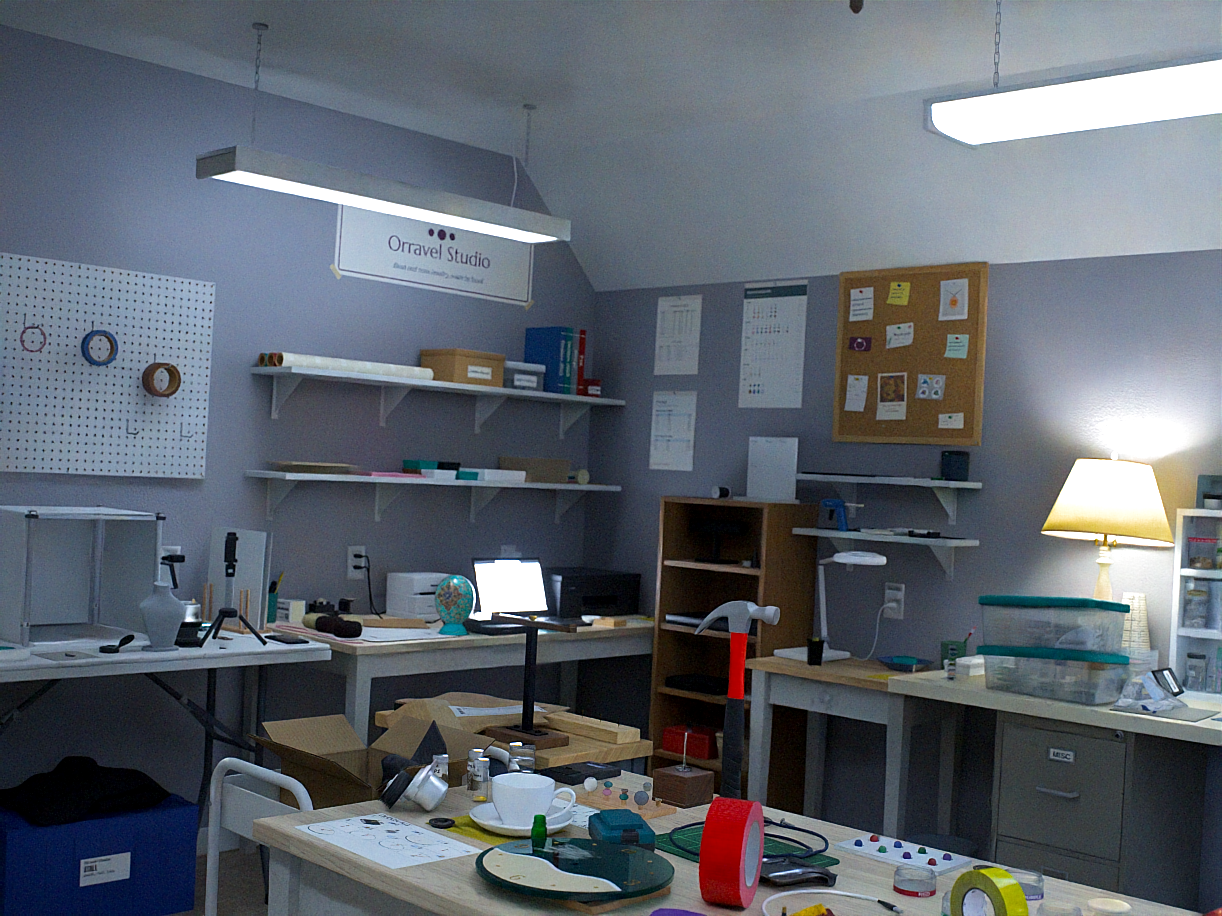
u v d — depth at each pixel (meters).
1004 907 1.503
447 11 3.551
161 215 4.183
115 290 4.058
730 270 5.031
